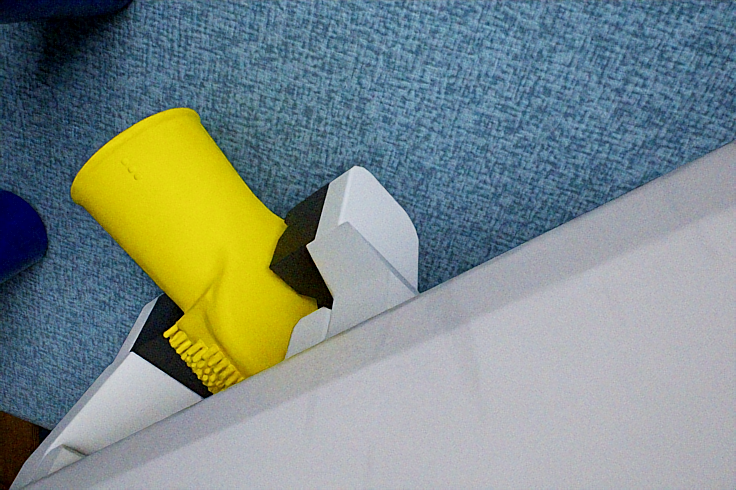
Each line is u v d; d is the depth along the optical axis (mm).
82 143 109
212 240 84
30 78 106
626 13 79
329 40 90
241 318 79
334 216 77
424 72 89
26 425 959
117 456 52
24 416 154
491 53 85
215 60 96
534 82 85
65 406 146
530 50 84
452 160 94
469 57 86
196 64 97
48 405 147
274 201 105
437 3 84
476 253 100
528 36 83
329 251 70
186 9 93
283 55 93
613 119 85
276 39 92
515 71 85
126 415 95
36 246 118
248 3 90
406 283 65
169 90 100
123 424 95
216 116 100
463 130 91
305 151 99
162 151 84
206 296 81
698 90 81
